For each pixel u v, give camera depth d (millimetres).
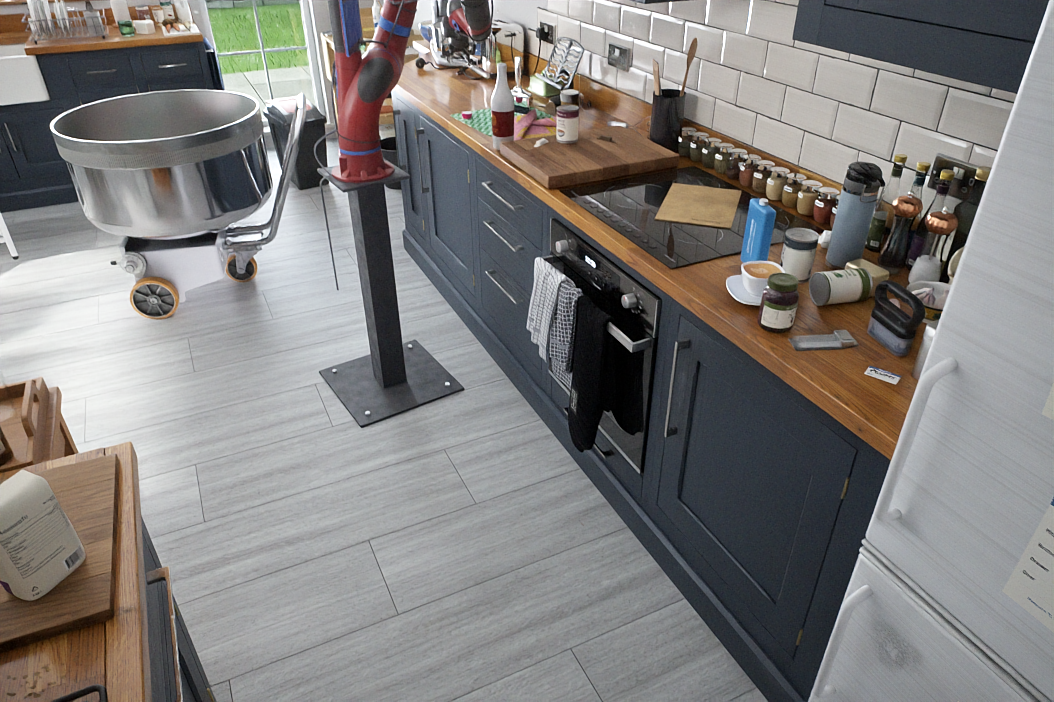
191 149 3005
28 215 4474
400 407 2841
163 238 3183
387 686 1881
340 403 2884
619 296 2046
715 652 1961
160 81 4552
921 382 1058
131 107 3535
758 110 2254
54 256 3994
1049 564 1004
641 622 2040
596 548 2263
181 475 2541
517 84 2948
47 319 3431
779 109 2176
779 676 1786
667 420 1926
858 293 1644
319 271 3839
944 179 1694
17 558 935
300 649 1971
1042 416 964
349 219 4413
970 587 1132
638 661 1939
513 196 2576
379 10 5002
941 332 1070
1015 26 1224
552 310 2286
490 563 2215
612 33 2860
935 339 1083
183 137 2967
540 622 2040
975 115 1652
